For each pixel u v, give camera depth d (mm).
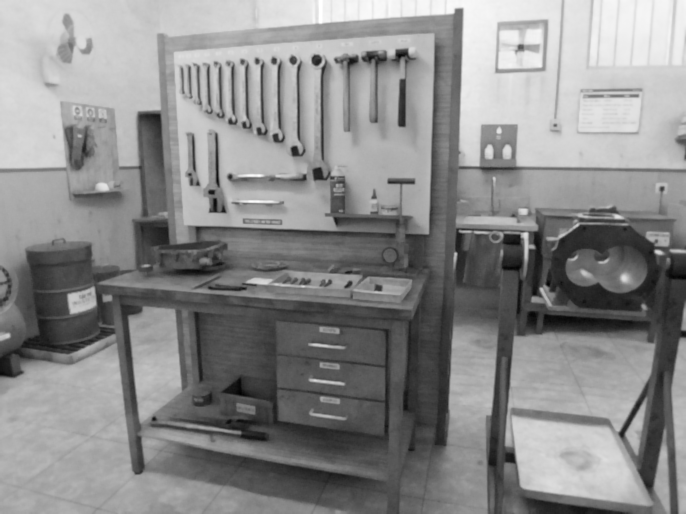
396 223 1895
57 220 3534
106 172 3973
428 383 2141
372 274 1914
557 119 3767
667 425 1616
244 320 2327
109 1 3886
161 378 2862
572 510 1750
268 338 2312
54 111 3444
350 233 2099
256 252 2238
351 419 1636
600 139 3752
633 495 1634
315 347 1618
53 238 3508
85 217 3801
